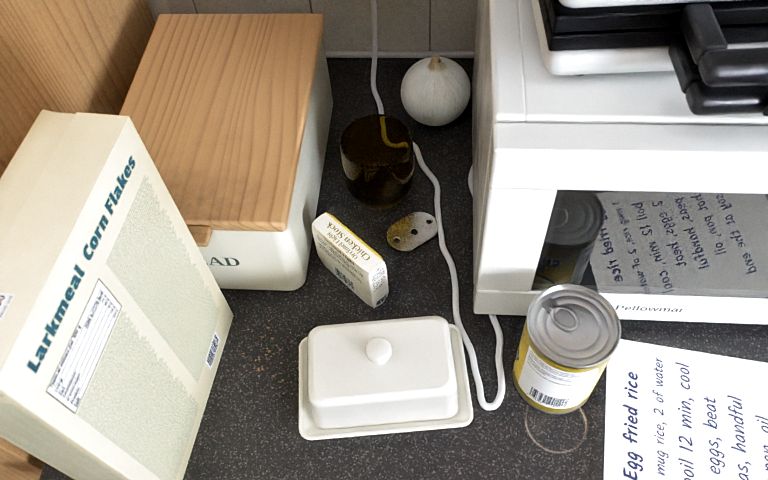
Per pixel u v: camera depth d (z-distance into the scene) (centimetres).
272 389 63.5
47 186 41.0
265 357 65.4
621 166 45.5
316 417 58.5
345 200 75.8
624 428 59.4
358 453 59.6
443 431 60.2
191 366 58.2
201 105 67.2
